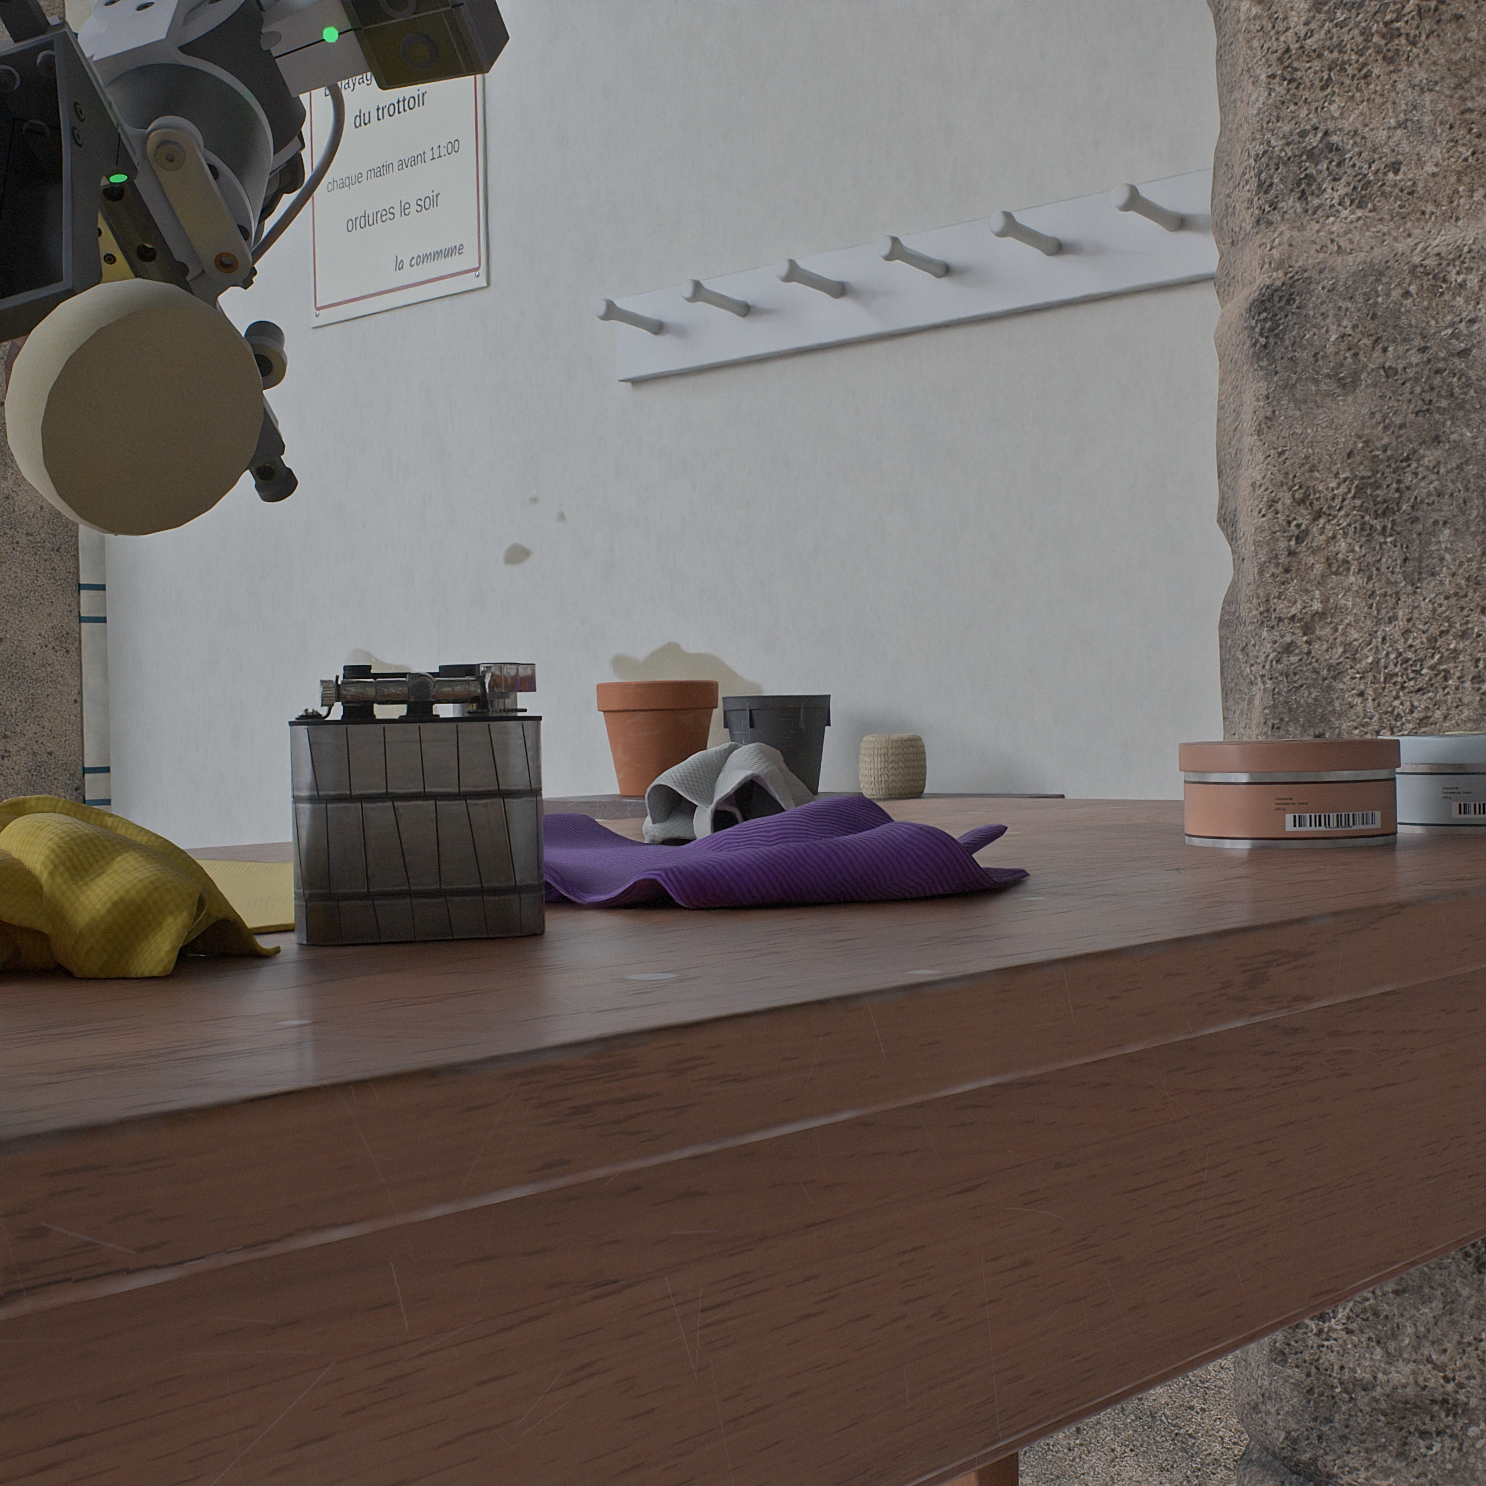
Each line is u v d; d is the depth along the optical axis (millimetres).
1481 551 1184
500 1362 370
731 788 780
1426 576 1207
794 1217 427
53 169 576
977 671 1977
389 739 509
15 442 516
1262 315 1276
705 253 2204
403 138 2532
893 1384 450
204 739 2857
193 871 484
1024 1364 485
